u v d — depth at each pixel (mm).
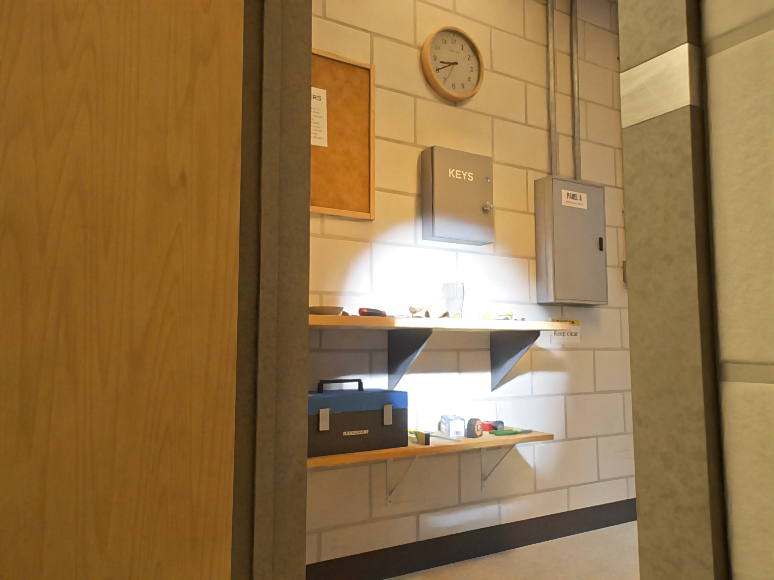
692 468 363
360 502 2134
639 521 392
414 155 2380
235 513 1168
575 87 2858
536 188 2699
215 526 1097
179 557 1063
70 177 1026
